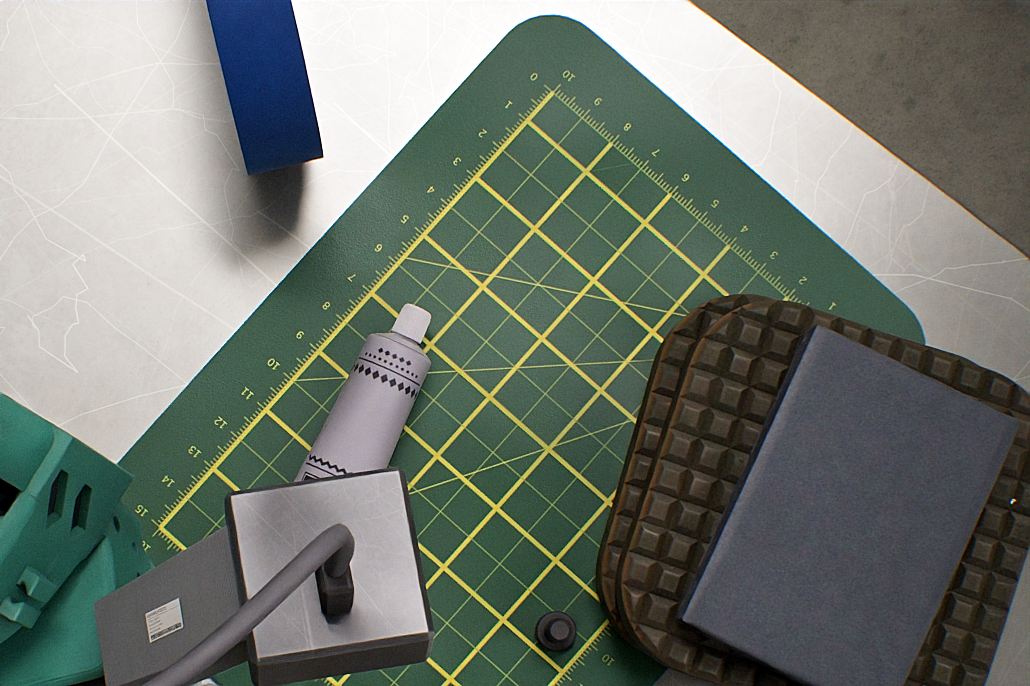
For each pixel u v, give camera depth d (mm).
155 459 891
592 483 890
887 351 849
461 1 906
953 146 1814
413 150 900
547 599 887
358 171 901
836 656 822
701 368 849
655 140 900
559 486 890
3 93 904
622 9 906
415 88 904
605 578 866
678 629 842
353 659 631
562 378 893
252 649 623
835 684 822
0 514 641
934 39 1820
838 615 823
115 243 899
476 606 887
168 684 565
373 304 895
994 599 845
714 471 846
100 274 899
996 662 888
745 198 898
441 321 895
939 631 845
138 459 891
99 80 904
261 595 575
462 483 890
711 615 822
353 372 878
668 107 901
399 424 876
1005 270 899
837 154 902
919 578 824
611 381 893
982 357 896
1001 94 1817
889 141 1814
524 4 906
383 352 873
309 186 901
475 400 893
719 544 824
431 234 897
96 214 900
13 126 903
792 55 1819
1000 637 846
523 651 886
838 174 902
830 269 896
